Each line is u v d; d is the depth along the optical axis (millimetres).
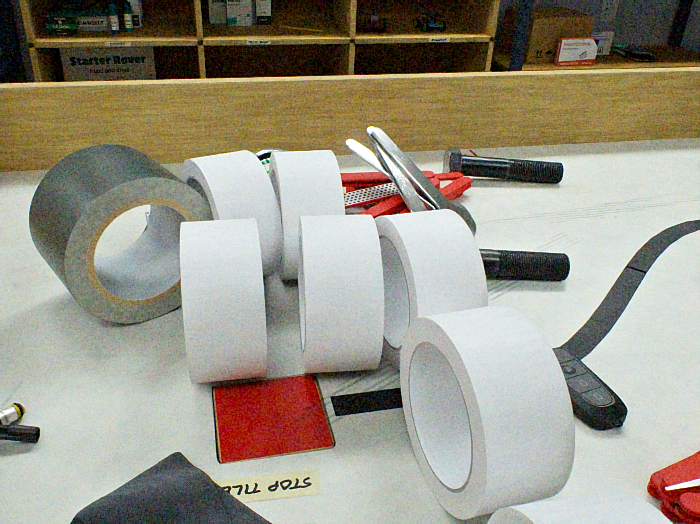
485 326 337
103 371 458
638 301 560
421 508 368
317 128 801
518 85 832
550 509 251
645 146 894
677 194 758
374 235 420
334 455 399
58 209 462
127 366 463
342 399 442
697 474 359
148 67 2298
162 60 2389
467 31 2330
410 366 385
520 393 313
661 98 888
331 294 401
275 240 514
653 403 450
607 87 861
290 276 538
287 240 507
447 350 332
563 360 467
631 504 250
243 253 403
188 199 488
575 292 568
